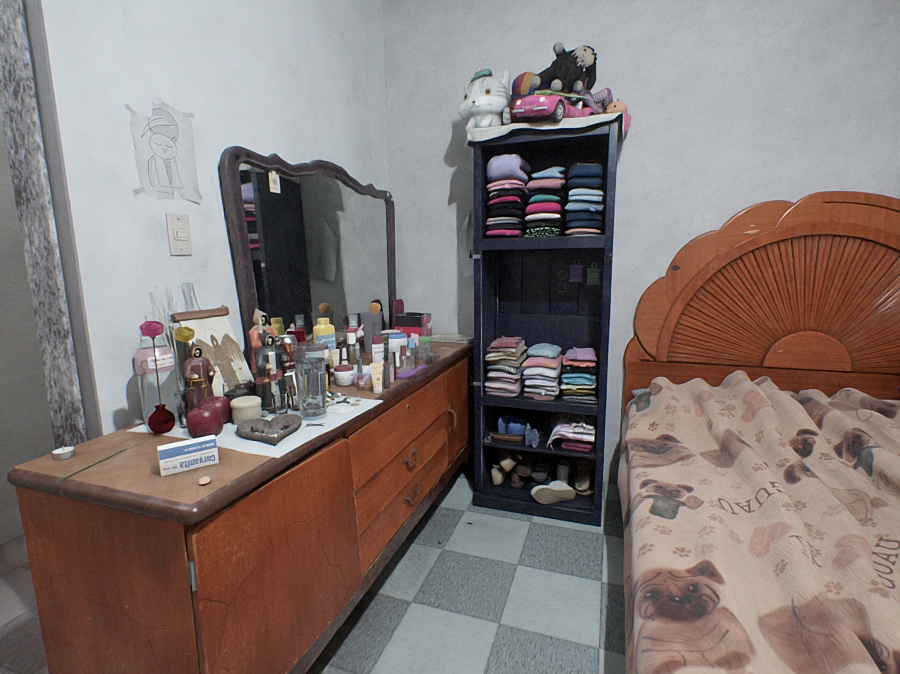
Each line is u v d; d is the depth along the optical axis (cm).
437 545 184.9
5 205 185.9
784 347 195.0
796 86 184.5
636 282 215.5
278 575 96.4
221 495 80.3
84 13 104.8
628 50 201.7
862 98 178.5
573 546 183.1
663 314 209.5
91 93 106.8
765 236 191.2
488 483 223.2
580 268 216.1
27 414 195.9
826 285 188.7
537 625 143.7
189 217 132.8
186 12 129.2
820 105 183.0
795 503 120.9
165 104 124.2
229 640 85.2
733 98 192.0
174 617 81.8
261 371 120.4
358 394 138.4
